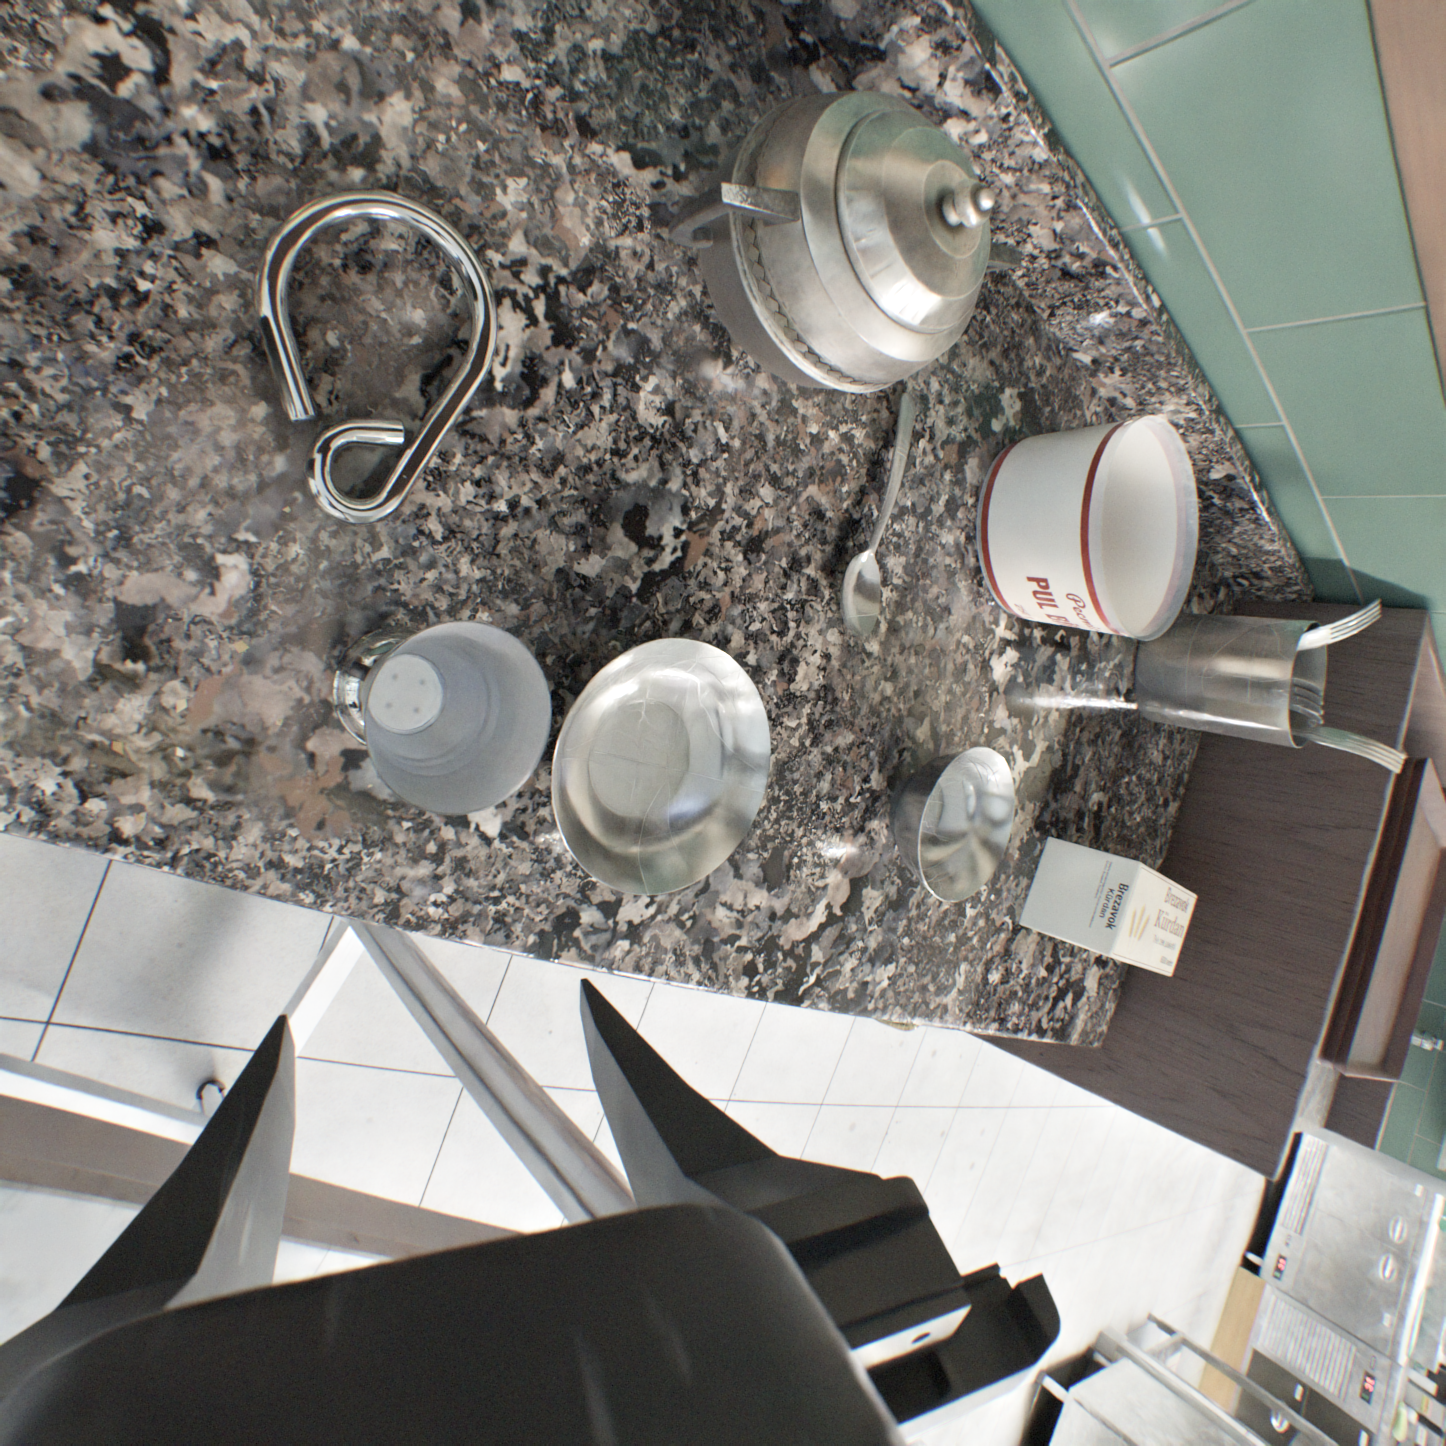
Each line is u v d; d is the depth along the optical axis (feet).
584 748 1.095
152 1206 0.363
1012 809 1.556
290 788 0.891
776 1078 5.767
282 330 0.792
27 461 0.697
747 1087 5.598
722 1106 5.475
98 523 0.740
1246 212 1.276
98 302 0.713
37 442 0.699
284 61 0.775
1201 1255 13.773
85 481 0.728
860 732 1.453
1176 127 1.183
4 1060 2.661
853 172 0.920
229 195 0.766
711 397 1.172
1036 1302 0.385
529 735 0.854
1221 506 2.029
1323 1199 15.043
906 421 1.399
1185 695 1.972
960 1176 7.617
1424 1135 5.475
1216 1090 2.113
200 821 0.834
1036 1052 2.524
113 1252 0.340
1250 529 2.071
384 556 0.925
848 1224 0.357
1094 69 1.145
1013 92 1.160
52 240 0.684
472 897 1.046
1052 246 1.431
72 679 0.743
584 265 1.023
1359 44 0.978
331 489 0.849
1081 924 1.766
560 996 4.577
